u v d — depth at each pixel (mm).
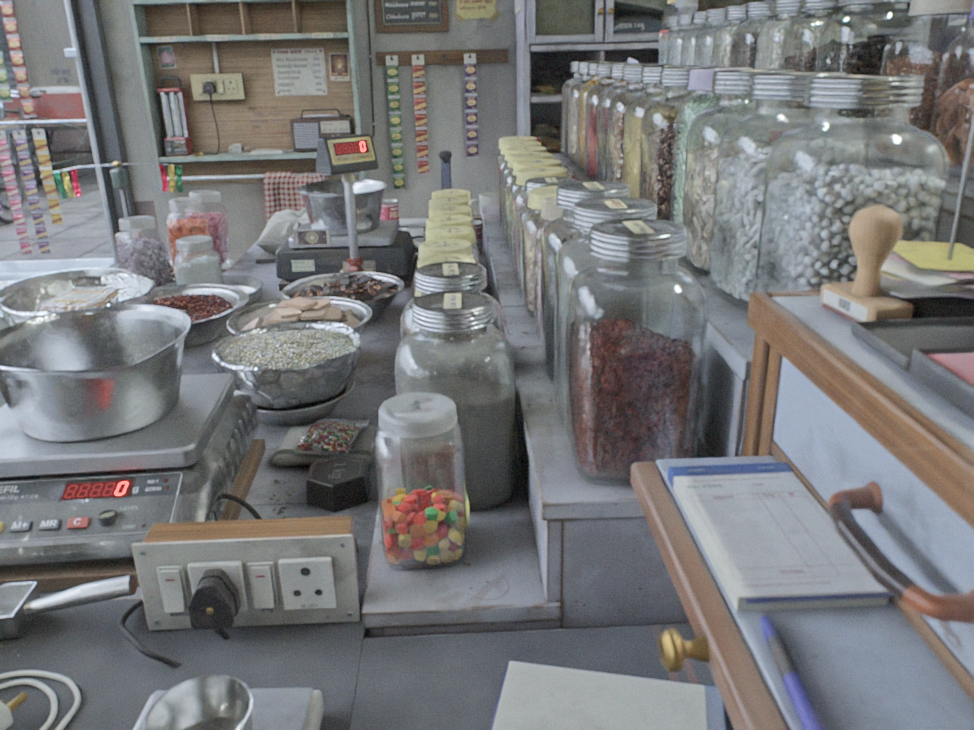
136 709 652
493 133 3262
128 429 897
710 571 490
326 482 945
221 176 3188
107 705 657
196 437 889
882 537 458
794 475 571
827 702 386
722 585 472
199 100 3169
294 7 2963
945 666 402
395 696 659
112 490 854
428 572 785
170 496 850
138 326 1024
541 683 653
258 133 3221
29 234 6567
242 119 3200
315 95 3178
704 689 642
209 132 3213
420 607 736
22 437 899
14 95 7615
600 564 725
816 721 365
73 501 844
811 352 514
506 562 797
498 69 3176
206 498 858
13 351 949
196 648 718
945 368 427
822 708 383
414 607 736
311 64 3136
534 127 3181
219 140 3143
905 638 427
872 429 441
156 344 1020
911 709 381
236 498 897
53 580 814
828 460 523
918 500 420
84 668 698
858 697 389
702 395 715
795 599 445
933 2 843
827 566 470
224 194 3309
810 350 516
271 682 677
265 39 2996
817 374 507
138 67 3126
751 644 425
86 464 859
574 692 643
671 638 430
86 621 757
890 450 423
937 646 408
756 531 506
